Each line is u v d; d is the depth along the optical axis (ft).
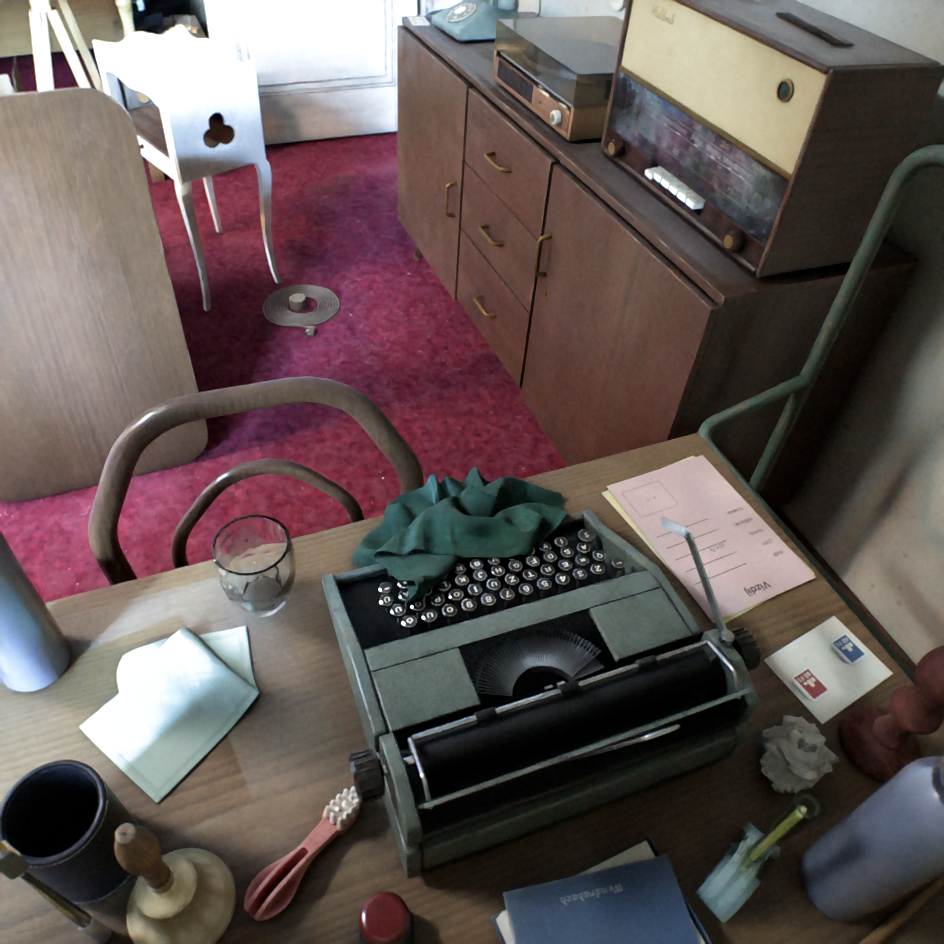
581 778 1.878
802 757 2.046
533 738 1.844
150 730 2.121
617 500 2.891
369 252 8.919
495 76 5.754
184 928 1.708
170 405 2.490
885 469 4.876
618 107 4.710
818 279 3.961
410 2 10.285
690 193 4.207
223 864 1.877
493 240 6.160
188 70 6.668
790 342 4.274
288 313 7.906
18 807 1.691
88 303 5.249
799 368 4.497
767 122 3.559
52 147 4.633
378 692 1.953
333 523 5.941
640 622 2.156
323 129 11.072
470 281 6.864
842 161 3.499
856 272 3.563
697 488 2.967
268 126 10.730
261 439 6.559
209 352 7.380
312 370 7.277
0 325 5.090
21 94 4.413
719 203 4.067
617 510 2.860
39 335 5.233
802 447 5.198
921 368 4.443
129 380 5.678
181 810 1.984
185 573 2.531
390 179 10.362
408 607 2.418
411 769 1.868
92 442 5.831
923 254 4.246
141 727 2.124
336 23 10.126
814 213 3.674
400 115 7.595
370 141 11.260
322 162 10.633
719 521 2.849
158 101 6.378
